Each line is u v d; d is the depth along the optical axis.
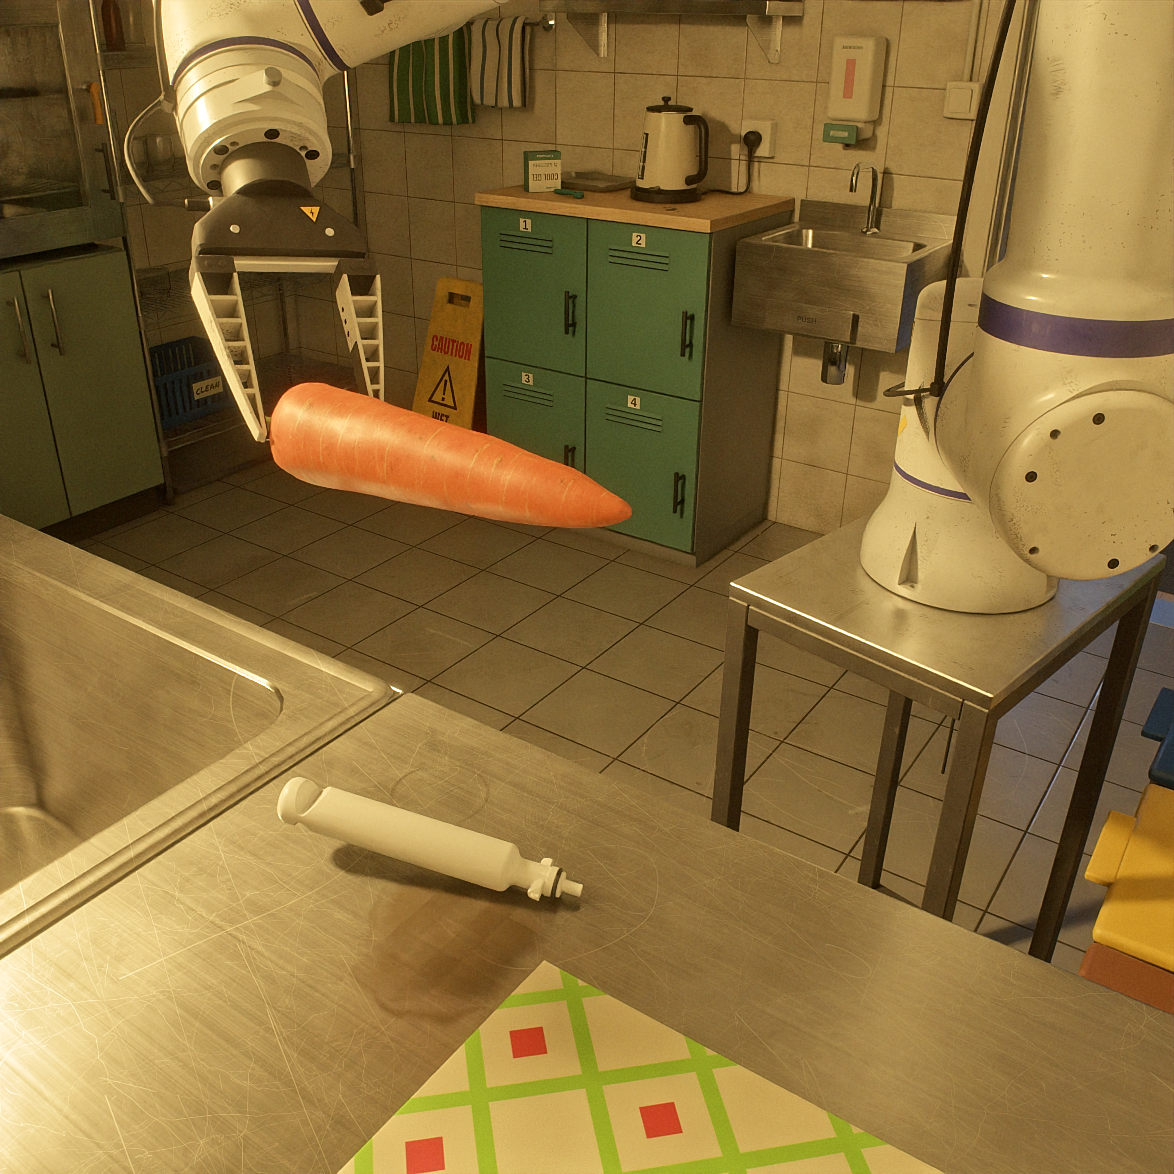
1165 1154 0.479
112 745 1.000
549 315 2.904
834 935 0.598
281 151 0.699
